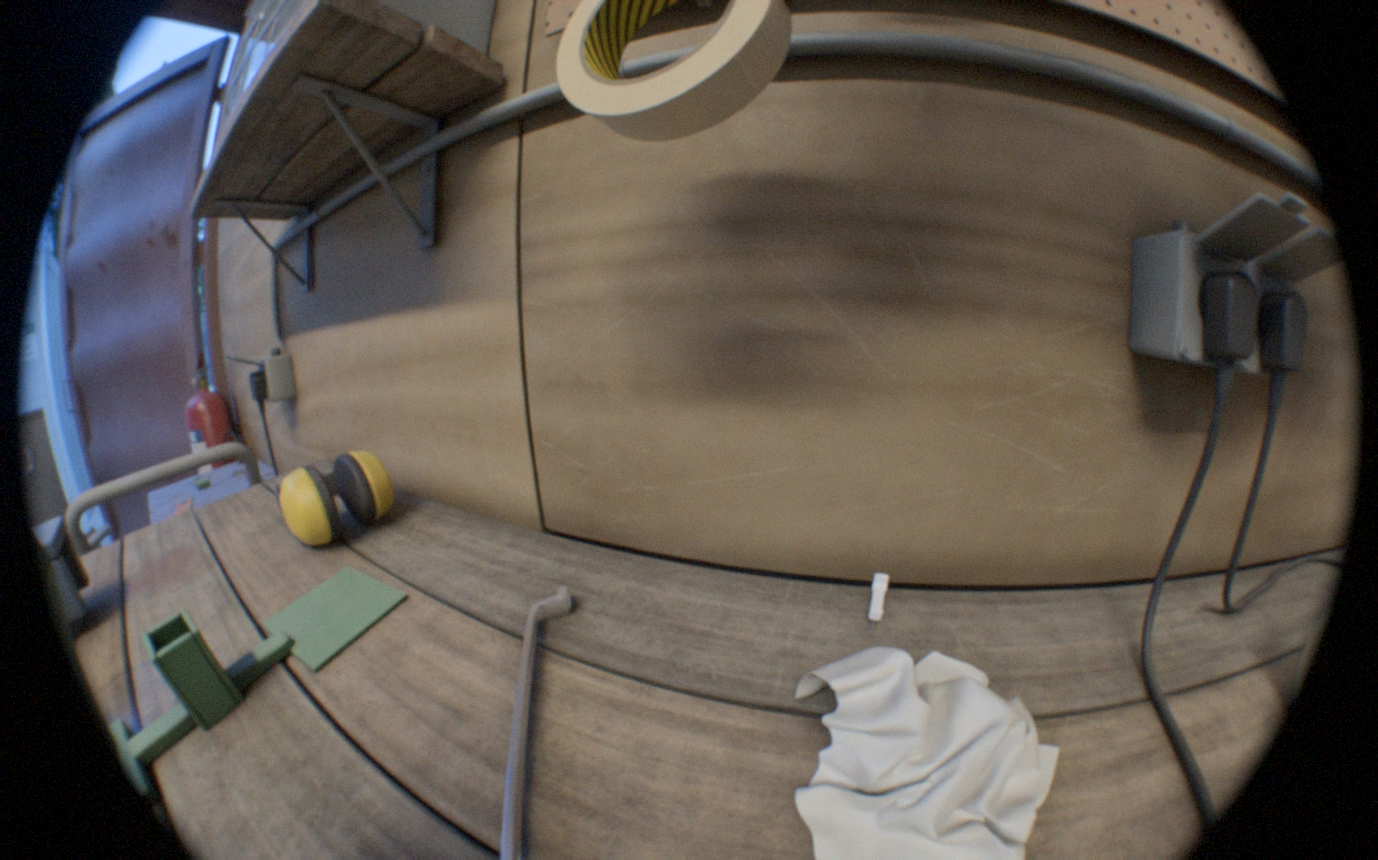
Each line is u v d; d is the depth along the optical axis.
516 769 0.125
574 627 0.245
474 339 0.350
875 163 0.218
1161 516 0.188
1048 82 0.156
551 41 0.258
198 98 0.468
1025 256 0.199
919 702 0.121
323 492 0.279
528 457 0.359
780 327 0.264
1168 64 0.101
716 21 0.219
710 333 0.280
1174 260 0.125
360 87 0.206
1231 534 0.154
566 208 0.291
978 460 0.239
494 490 0.386
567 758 0.147
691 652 0.225
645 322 0.293
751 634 0.240
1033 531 0.233
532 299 0.319
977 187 0.199
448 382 0.374
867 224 0.230
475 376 0.359
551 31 0.234
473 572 0.295
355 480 0.315
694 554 0.327
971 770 0.094
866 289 0.241
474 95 0.275
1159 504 0.188
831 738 0.157
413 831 0.090
